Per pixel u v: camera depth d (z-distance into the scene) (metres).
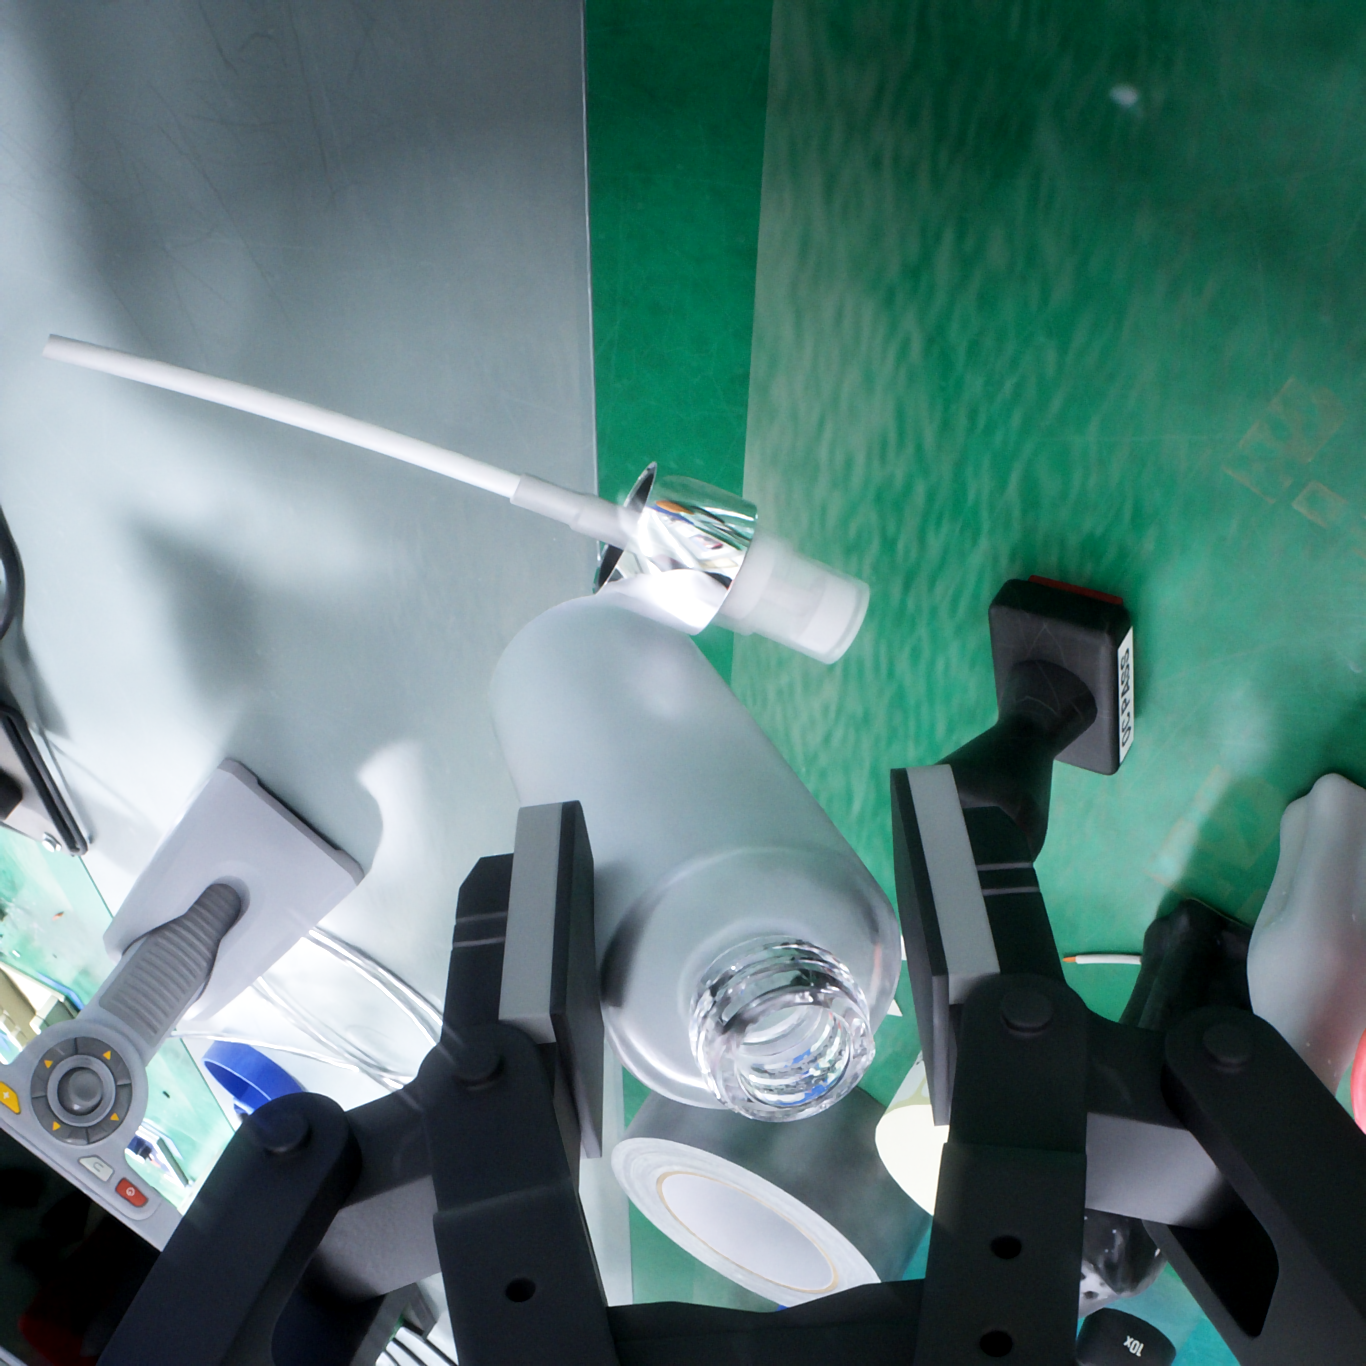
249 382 0.386
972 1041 0.142
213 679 0.561
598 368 0.325
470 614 0.445
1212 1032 0.138
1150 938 0.398
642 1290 0.965
